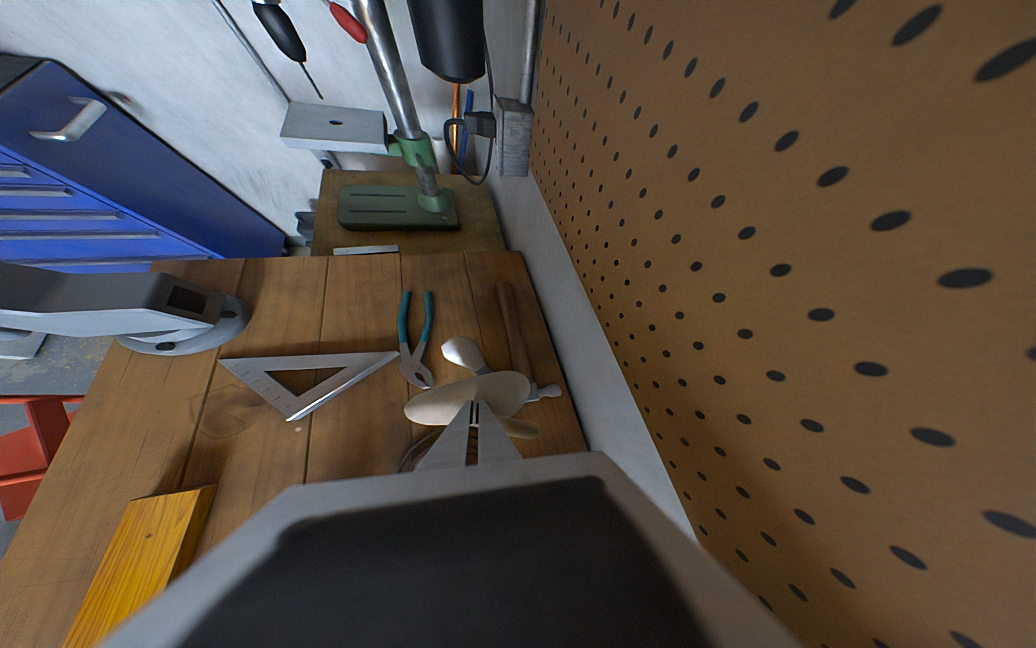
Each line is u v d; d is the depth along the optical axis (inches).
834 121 2.58
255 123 33.11
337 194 26.12
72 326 10.71
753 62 3.12
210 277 15.81
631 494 2.14
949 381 2.25
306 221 42.43
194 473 11.34
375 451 12.92
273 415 12.90
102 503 10.42
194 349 13.37
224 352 13.91
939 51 1.98
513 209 22.59
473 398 7.15
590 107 6.62
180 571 9.68
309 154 37.99
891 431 2.65
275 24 12.63
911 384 2.46
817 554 3.59
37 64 24.00
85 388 37.98
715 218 4.00
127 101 29.02
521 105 12.72
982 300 2.02
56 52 24.78
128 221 29.31
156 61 26.45
